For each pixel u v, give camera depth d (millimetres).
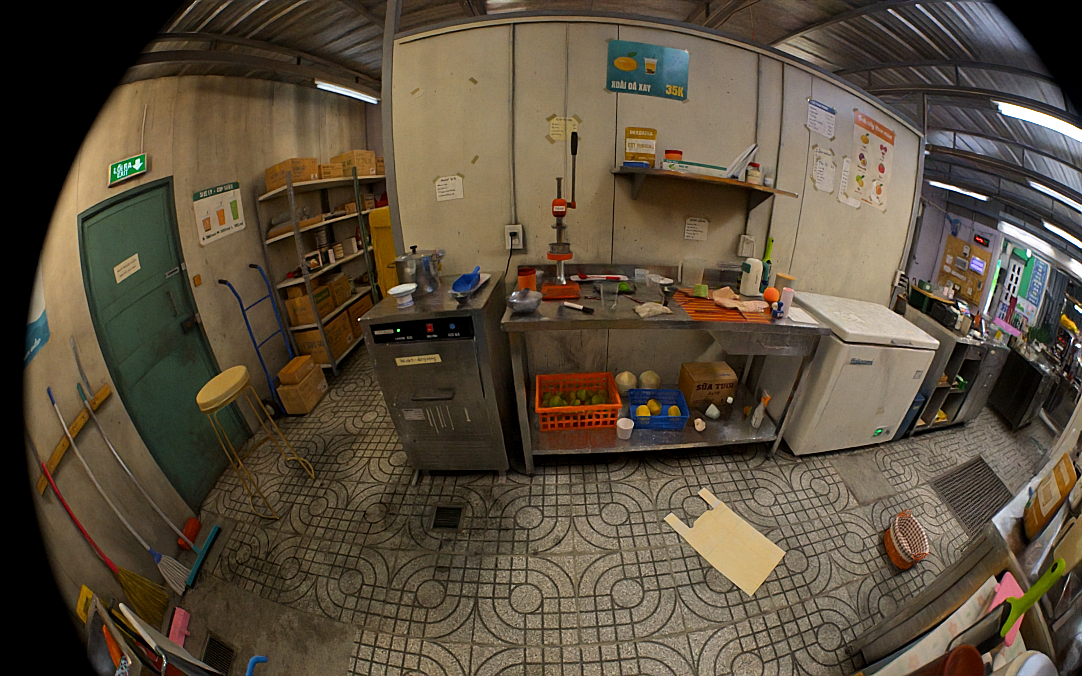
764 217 1570
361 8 785
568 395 1958
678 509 1539
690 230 1610
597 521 1487
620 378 1940
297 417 2013
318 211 2392
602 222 1571
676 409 1773
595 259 1681
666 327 1241
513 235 1503
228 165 1106
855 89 1033
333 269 2830
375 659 864
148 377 813
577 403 1802
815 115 1190
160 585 615
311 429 1915
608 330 1928
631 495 1614
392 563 1227
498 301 1448
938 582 542
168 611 550
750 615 1074
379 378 1267
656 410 1767
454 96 1122
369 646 901
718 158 1387
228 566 961
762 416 1694
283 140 1586
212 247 1216
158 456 867
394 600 1087
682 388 1956
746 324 1252
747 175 1287
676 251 1678
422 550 1303
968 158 1308
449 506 1519
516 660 957
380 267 2291
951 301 1562
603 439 1671
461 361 1243
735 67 1078
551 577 1250
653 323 1228
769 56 1004
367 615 1007
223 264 1364
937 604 518
